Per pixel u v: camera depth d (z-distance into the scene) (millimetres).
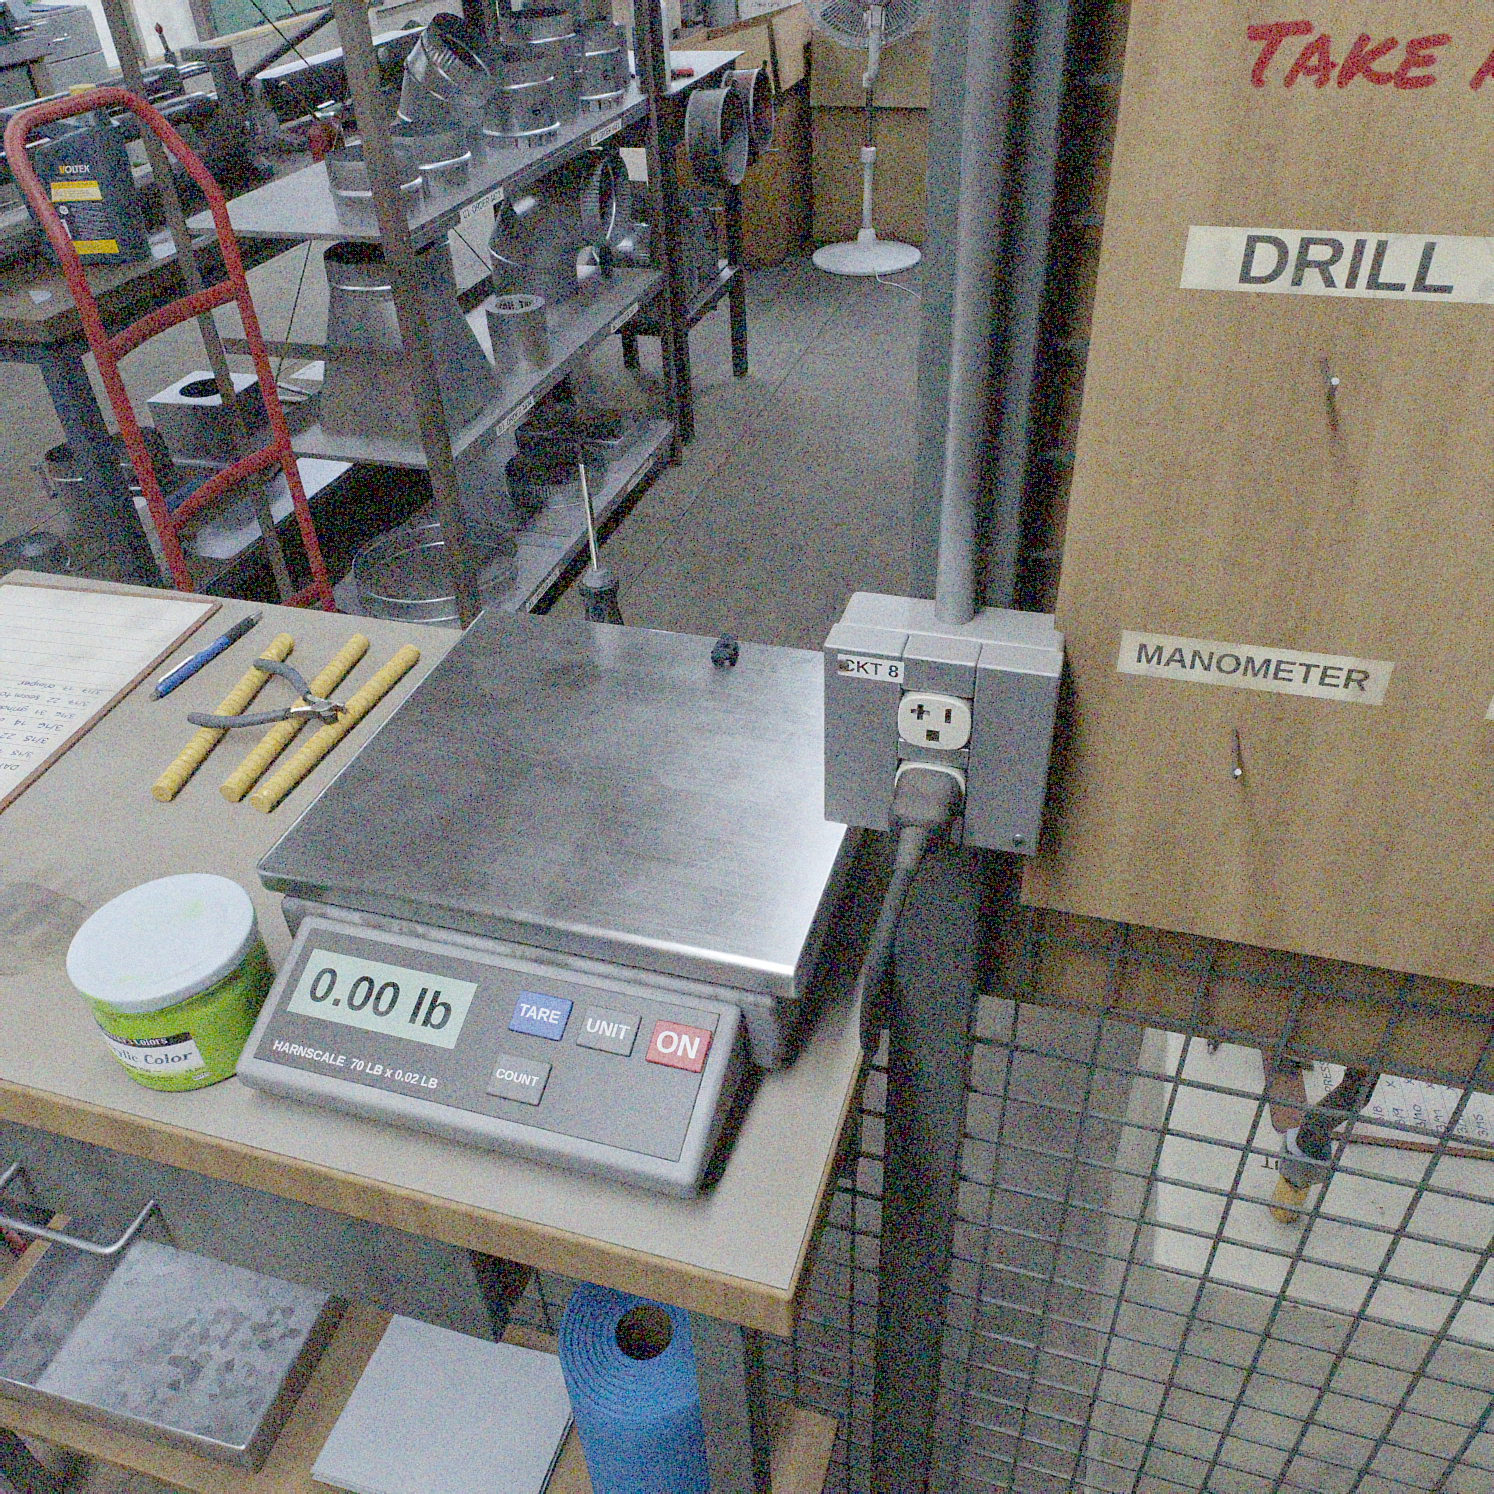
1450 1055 733
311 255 5287
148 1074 685
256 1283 1256
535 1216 625
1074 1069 1813
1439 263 438
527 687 837
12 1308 1206
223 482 2143
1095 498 526
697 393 3902
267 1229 729
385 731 804
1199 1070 1168
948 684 558
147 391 4111
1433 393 463
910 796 571
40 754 947
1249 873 615
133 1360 1198
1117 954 725
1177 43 423
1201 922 642
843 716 586
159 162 2105
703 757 768
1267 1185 1071
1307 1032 755
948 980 748
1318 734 560
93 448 2281
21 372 4303
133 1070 689
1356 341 461
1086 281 541
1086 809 622
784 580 2962
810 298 4578
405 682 1011
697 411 3789
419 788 756
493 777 761
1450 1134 731
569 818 728
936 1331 984
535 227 2878
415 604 2591
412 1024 664
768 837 707
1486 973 609
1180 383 488
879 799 609
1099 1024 763
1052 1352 999
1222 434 495
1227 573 528
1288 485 499
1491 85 405
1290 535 510
